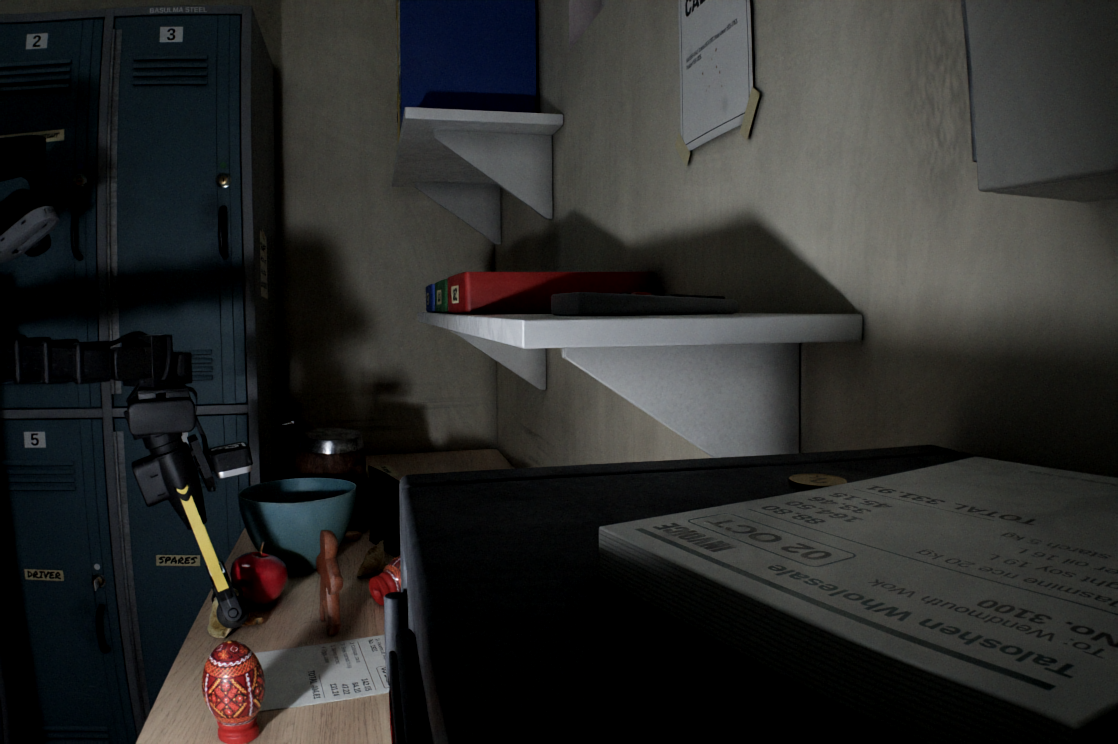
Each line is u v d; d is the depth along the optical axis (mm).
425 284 2170
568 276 916
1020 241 418
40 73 1523
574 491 365
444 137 1446
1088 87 279
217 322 1636
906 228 519
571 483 381
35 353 878
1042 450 404
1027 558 201
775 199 688
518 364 1569
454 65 1542
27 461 1560
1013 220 423
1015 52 317
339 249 2116
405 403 2174
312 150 2089
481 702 171
